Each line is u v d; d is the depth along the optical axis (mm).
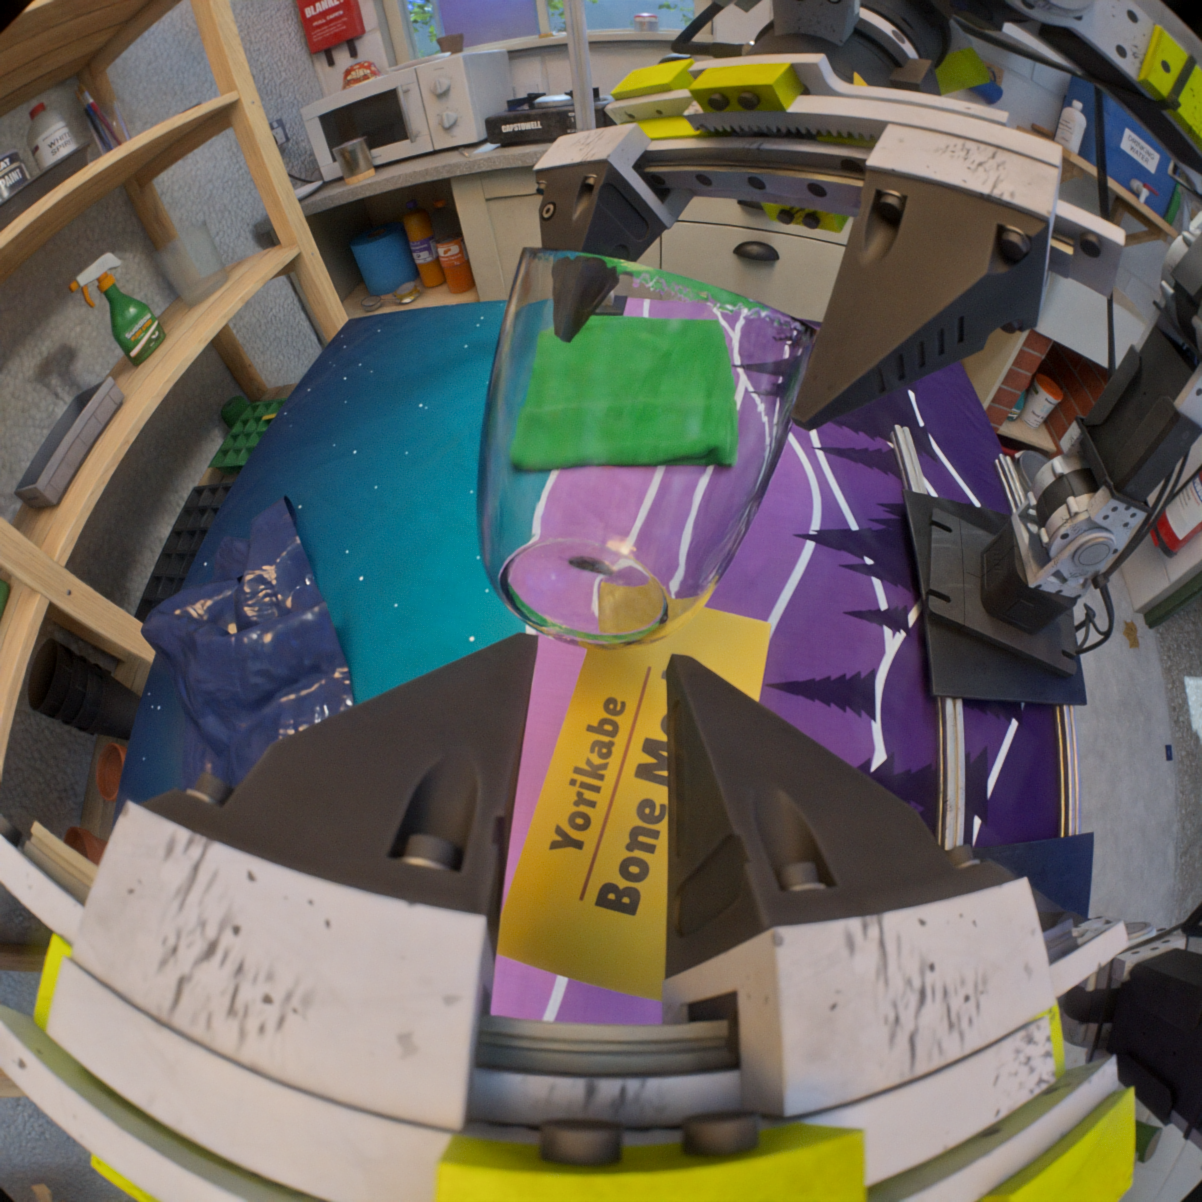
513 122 650
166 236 529
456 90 612
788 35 65
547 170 130
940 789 344
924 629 417
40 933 349
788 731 78
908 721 381
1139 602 1047
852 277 79
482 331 665
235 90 294
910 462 482
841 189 85
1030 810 325
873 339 80
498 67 672
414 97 616
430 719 66
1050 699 344
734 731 76
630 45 663
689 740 79
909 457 489
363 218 1165
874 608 431
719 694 87
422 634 451
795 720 393
